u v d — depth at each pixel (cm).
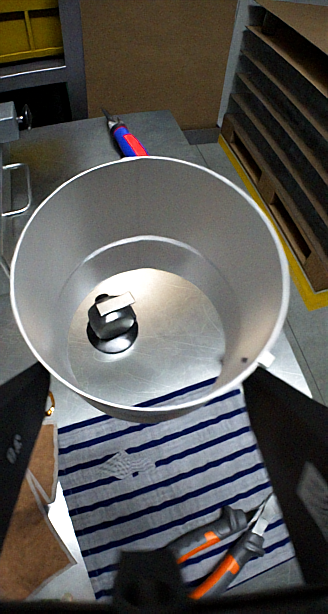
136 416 14.4
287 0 140.3
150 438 34.7
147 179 13.3
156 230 16.9
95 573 27.7
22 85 55.7
